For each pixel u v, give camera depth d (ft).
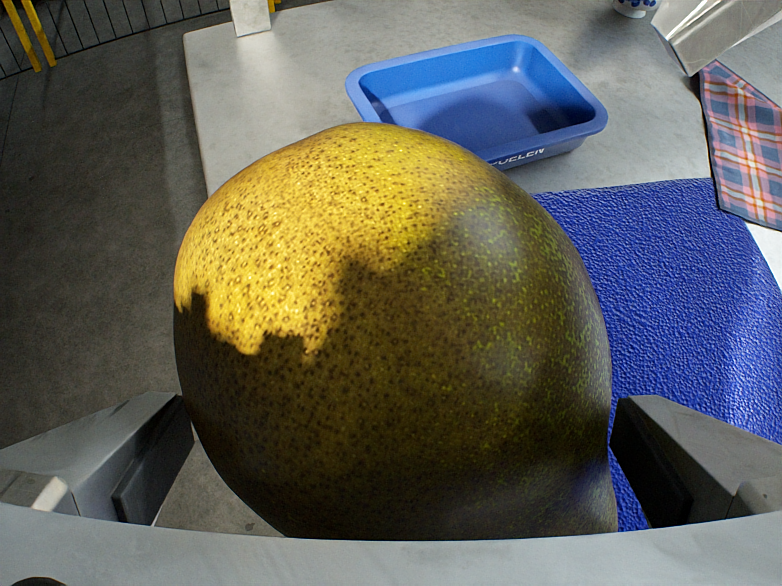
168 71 6.030
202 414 0.262
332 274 0.234
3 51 6.526
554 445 0.240
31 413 3.865
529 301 0.234
